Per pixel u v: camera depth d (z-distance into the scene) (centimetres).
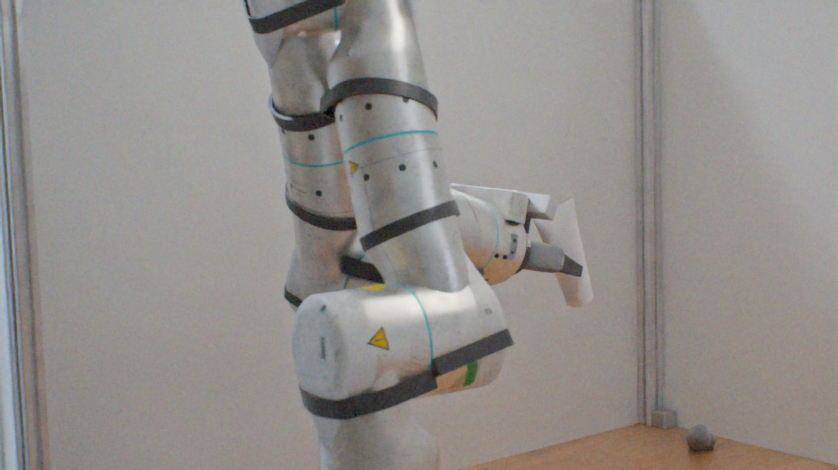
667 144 293.0
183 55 239.4
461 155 271.4
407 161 186.6
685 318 294.3
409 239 185.5
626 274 296.2
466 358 183.4
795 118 271.9
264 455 254.1
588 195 288.9
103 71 232.2
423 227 185.6
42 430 228.4
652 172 293.3
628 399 299.4
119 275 236.6
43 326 230.4
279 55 197.1
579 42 284.4
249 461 252.6
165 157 239.2
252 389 251.7
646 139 292.3
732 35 279.6
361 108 187.9
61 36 227.9
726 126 282.7
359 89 187.4
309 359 182.6
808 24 268.0
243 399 250.9
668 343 298.0
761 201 278.9
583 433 293.6
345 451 181.7
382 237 186.2
